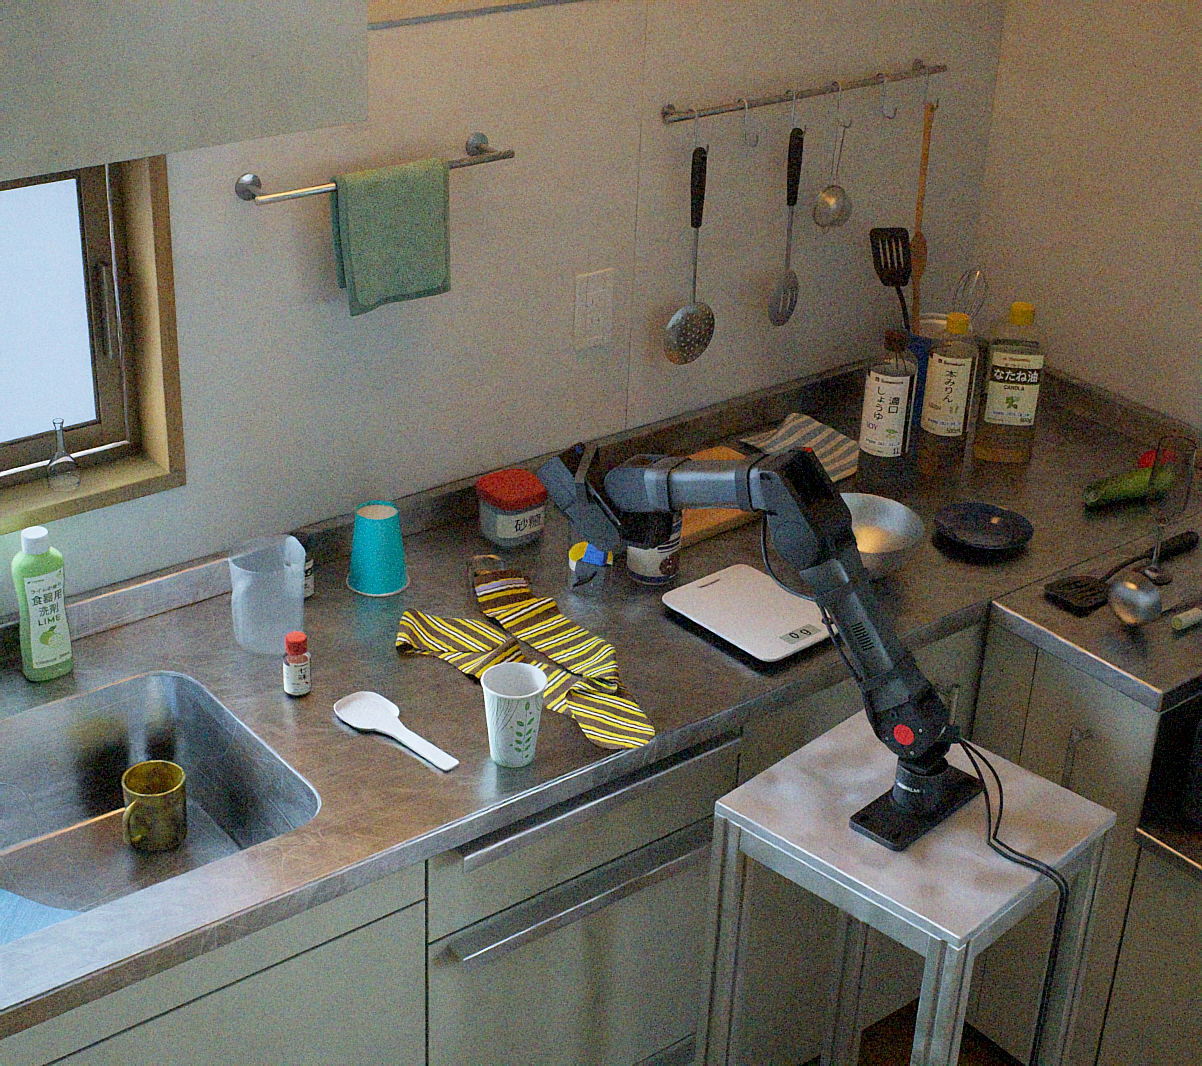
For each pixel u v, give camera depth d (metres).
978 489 3.108
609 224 2.934
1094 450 3.258
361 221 2.558
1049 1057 2.518
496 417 2.939
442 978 2.391
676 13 2.860
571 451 2.473
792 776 2.414
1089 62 3.206
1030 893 2.258
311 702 2.479
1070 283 3.354
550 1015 2.556
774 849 2.317
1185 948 2.698
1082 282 3.333
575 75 2.785
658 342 3.095
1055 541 2.958
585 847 2.468
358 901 2.246
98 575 2.599
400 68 2.595
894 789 2.352
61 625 2.477
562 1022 2.578
